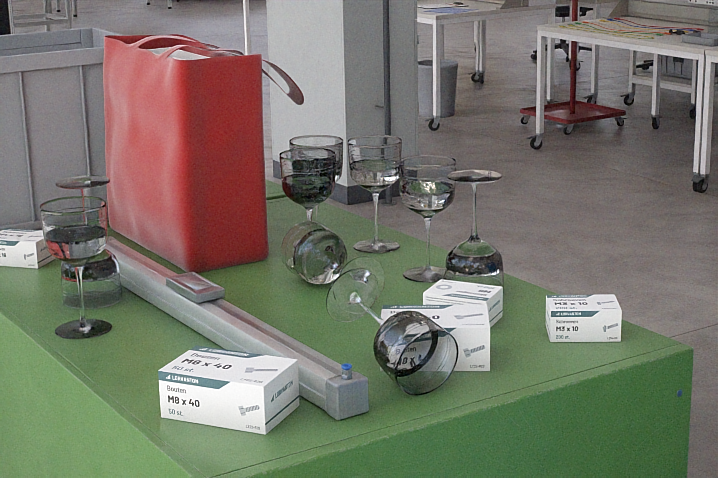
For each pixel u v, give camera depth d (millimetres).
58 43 2601
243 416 1526
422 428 1537
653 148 8011
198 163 2075
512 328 1845
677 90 8954
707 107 6822
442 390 1637
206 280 1887
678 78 9117
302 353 1643
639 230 6291
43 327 1888
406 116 6923
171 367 1566
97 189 2412
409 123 6944
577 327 1783
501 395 1618
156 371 1717
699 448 3991
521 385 1647
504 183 7239
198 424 1553
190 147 2059
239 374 1541
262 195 2149
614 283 5529
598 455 1708
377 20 6694
